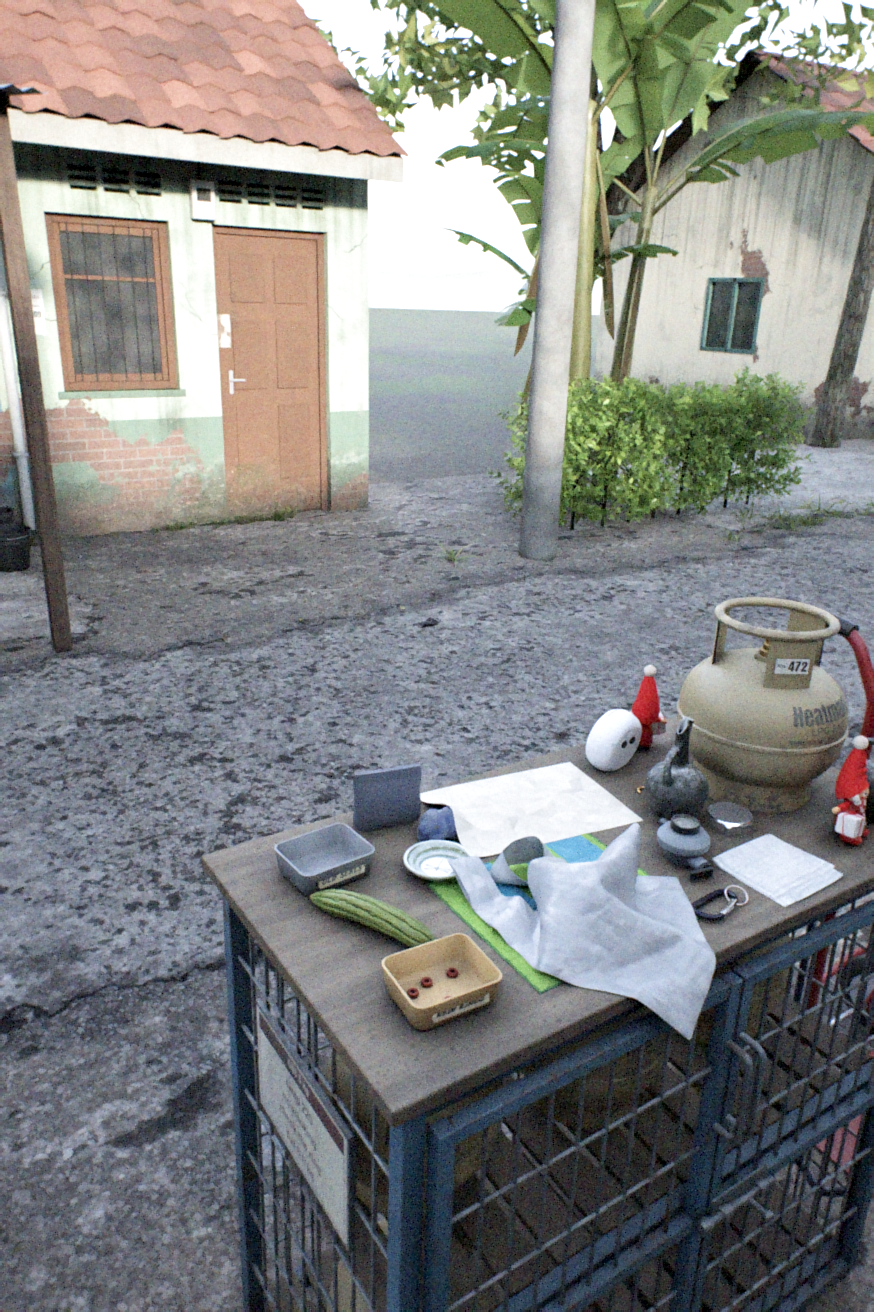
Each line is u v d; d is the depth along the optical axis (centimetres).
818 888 131.9
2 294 602.5
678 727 143.4
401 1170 99.7
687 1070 123.8
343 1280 148.2
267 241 698.5
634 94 736.6
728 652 156.9
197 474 714.4
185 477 710.1
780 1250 176.3
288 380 738.7
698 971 115.0
